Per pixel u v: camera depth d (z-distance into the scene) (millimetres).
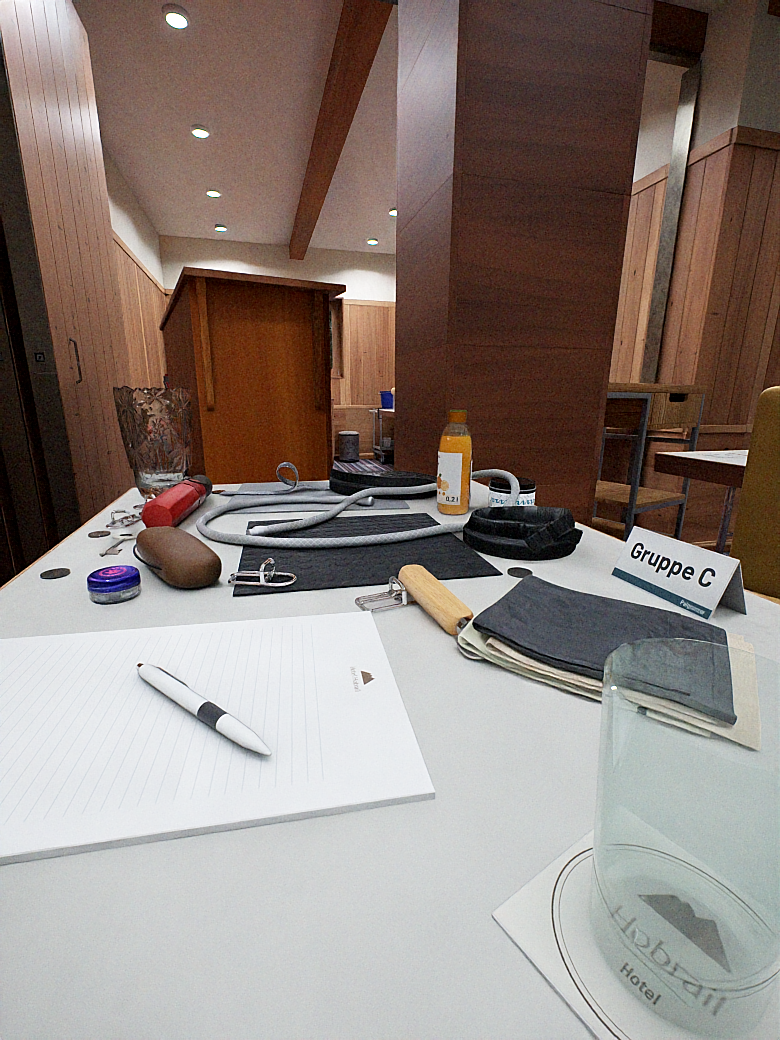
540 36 1026
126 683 326
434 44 1105
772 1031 152
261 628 403
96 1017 156
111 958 172
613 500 2211
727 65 2362
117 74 2937
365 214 5193
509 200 1095
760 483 1003
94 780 244
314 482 1082
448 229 1093
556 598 445
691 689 316
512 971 169
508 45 1015
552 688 332
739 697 319
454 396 1179
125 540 658
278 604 461
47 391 1696
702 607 439
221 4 2403
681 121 2601
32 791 237
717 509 2920
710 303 2547
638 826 223
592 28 1048
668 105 2699
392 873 203
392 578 469
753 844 217
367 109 3280
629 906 188
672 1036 150
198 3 2398
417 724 295
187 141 3713
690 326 2649
